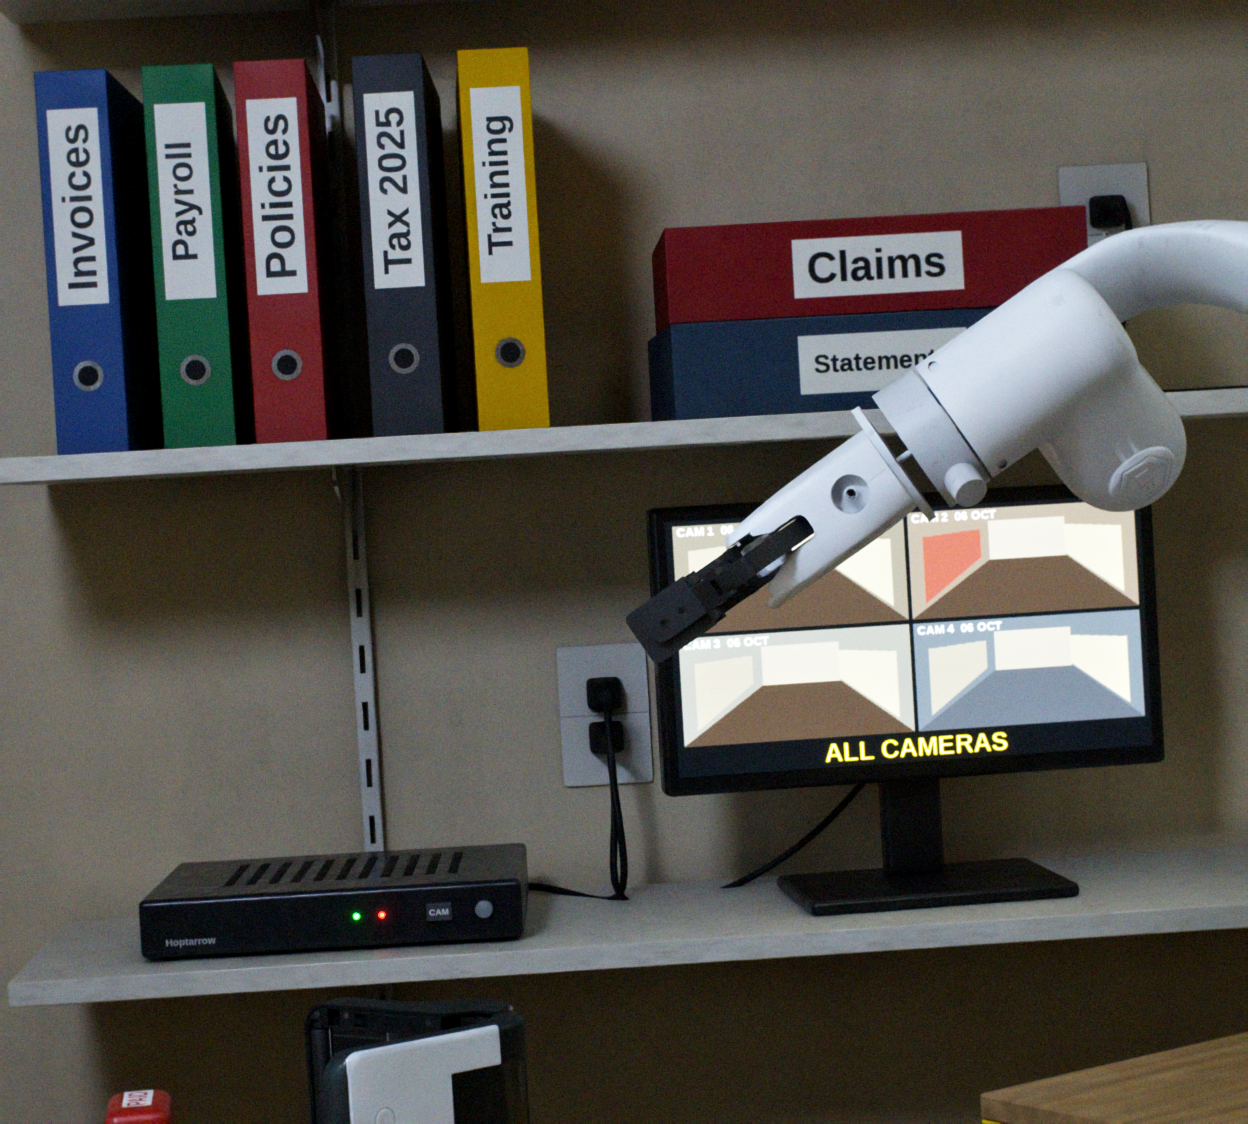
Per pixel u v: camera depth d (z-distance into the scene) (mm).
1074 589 2402
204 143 2220
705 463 2559
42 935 2542
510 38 2543
